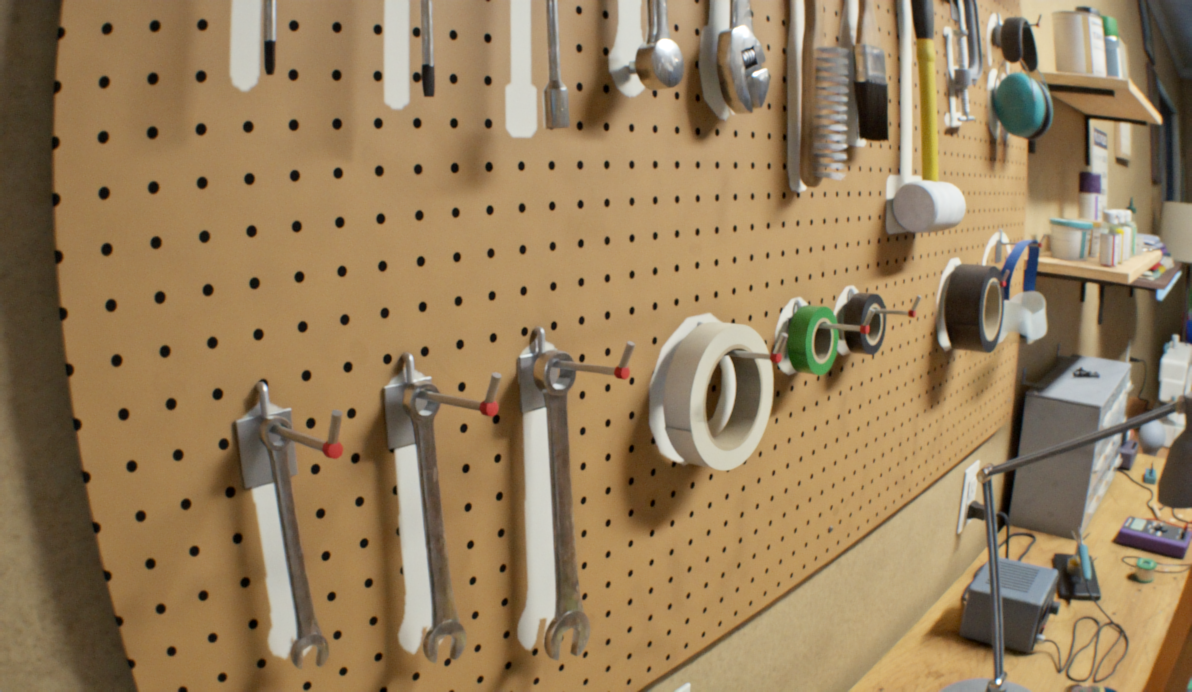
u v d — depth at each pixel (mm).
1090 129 1878
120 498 363
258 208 398
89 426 348
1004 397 1369
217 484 402
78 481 367
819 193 786
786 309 768
